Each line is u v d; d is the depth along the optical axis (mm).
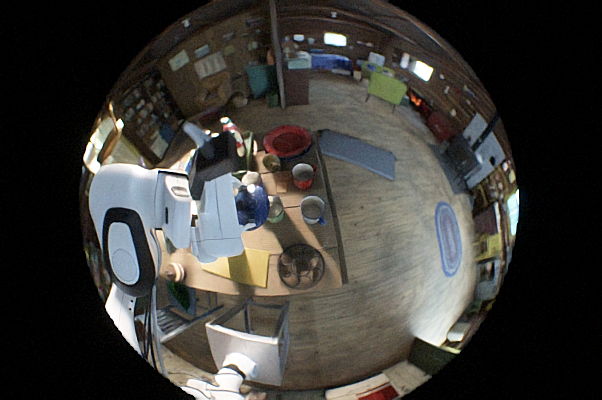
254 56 1538
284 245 494
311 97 2243
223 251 178
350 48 2639
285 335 765
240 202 262
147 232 93
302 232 511
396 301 910
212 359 589
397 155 1610
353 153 1525
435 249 1062
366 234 1216
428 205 1293
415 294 896
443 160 1630
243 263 464
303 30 1990
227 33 773
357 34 1861
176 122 2070
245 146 690
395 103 1888
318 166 627
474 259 744
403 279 997
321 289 426
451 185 1402
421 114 2369
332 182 1444
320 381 518
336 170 1503
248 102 2290
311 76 2932
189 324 450
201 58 1105
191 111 2300
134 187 74
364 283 1035
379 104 2252
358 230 1236
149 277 70
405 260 1074
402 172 1492
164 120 1632
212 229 178
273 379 249
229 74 1791
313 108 2046
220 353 309
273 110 2059
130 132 777
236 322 897
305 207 546
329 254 476
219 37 795
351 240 1203
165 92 1332
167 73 914
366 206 1327
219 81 1770
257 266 460
